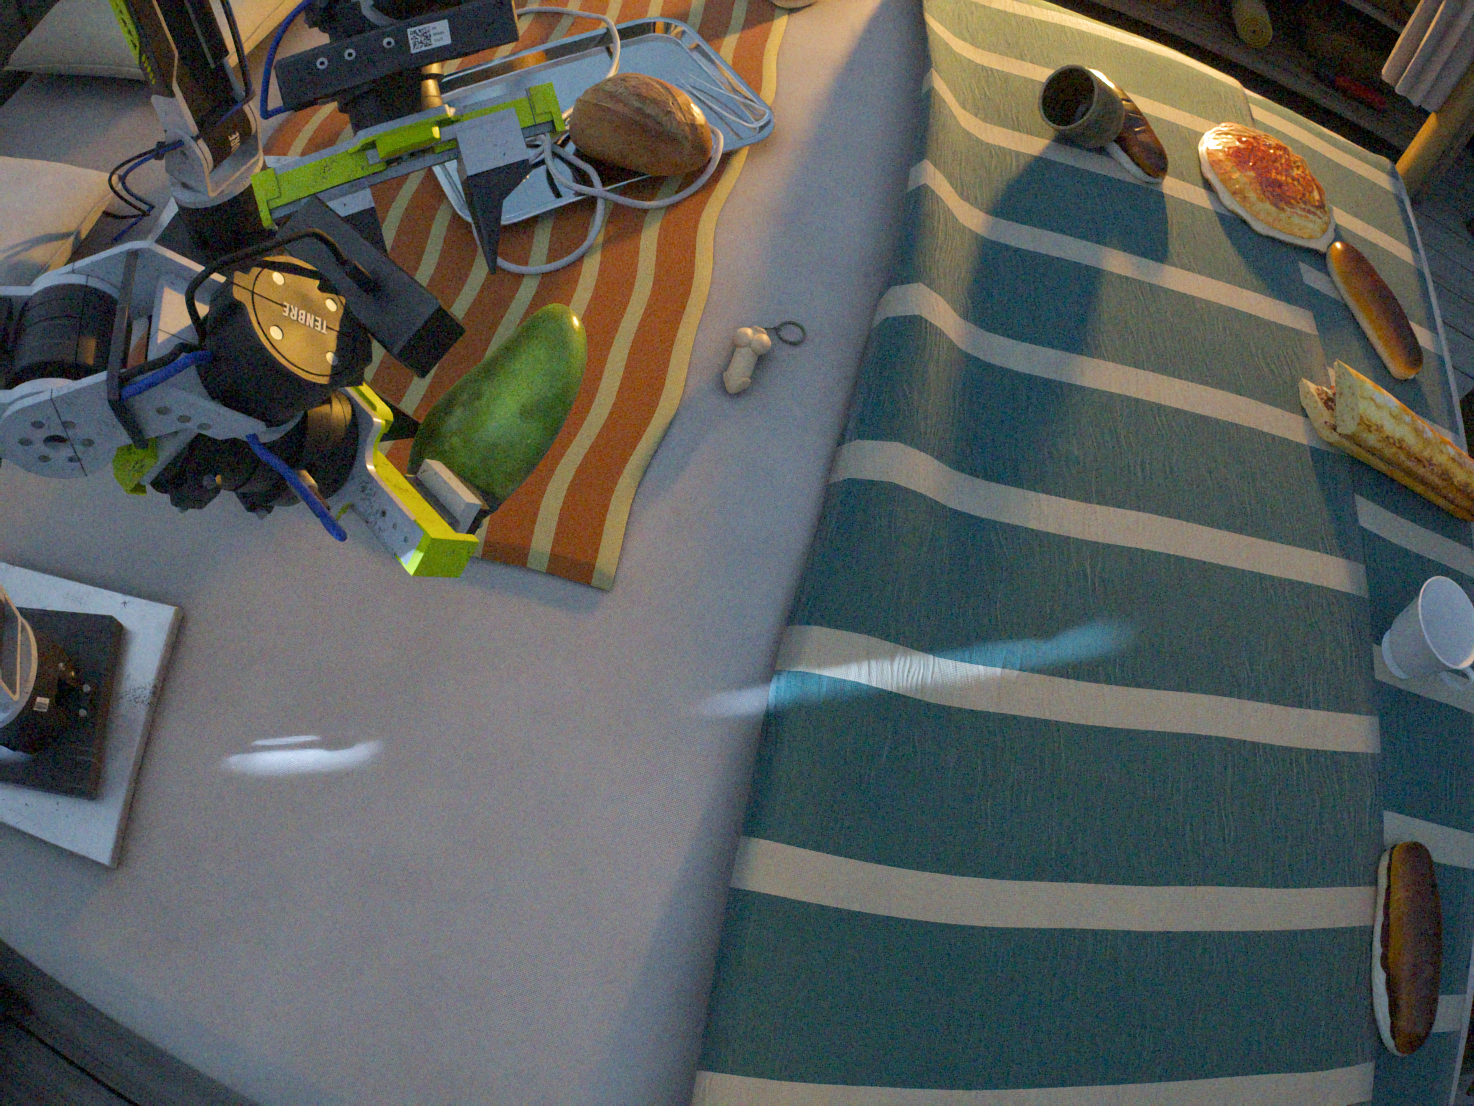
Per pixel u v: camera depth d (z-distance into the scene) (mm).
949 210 879
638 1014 566
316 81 404
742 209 898
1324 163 1084
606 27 996
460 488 458
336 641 665
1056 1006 581
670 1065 552
